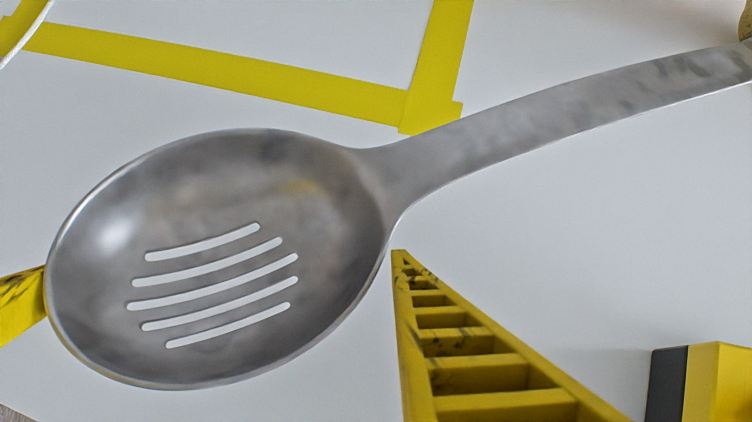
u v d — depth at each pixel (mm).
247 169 153
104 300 125
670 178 266
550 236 253
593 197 261
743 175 268
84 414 217
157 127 276
